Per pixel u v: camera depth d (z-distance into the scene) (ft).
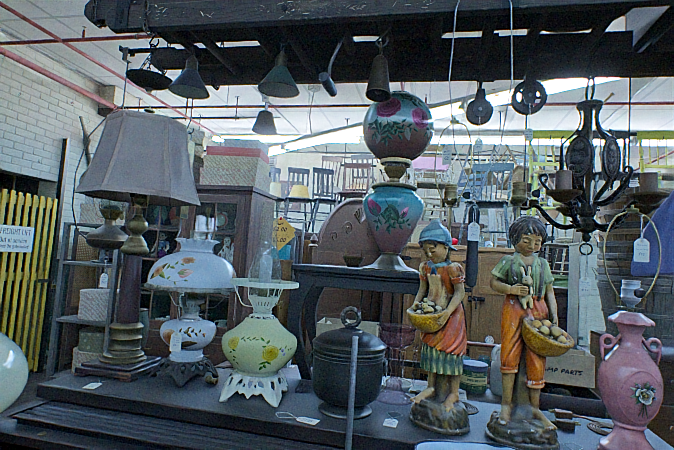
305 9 3.757
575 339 13.202
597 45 4.335
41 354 15.690
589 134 3.913
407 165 5.088
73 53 15.105
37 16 12.765
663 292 7.715
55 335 10.147
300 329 4.761
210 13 3.951
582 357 4.498
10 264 14.413
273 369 3.670
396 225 4.706
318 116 19.987
